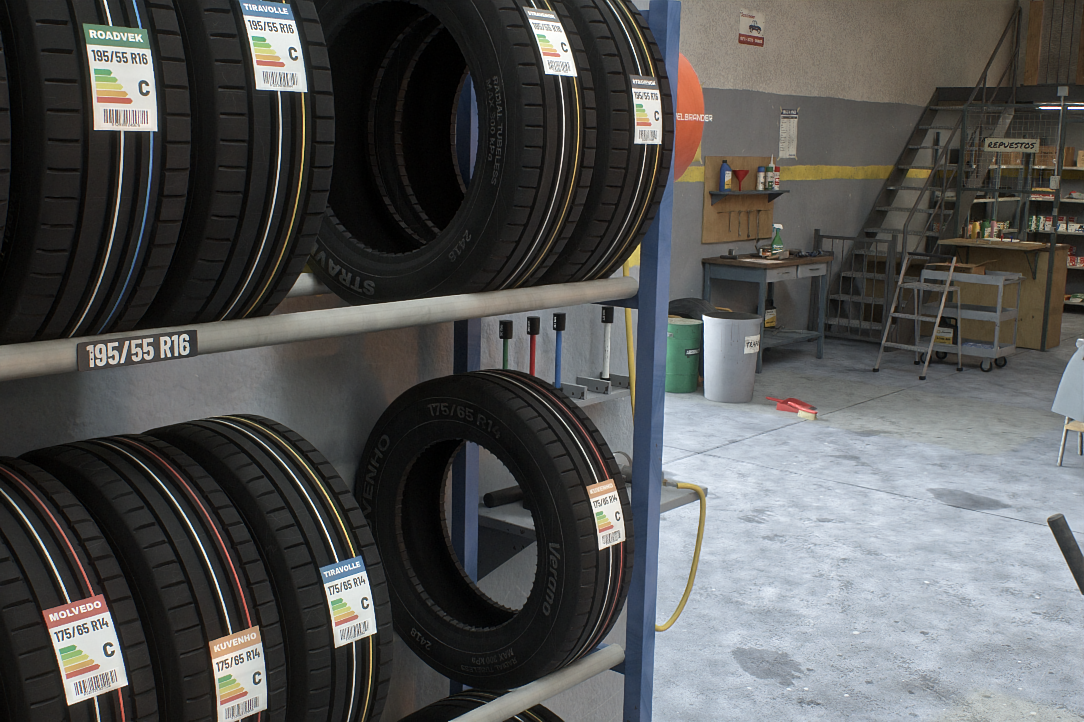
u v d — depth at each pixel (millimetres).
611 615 2232
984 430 8231
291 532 1703
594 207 2036
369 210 2329
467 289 1962
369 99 2266
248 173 1487
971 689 4274
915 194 13272
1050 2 14433
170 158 1395
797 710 4083
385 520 2429
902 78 12689
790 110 11079
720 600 5050
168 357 1535
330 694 1719
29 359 1402
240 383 2264
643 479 2310
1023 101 13682
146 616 1553
